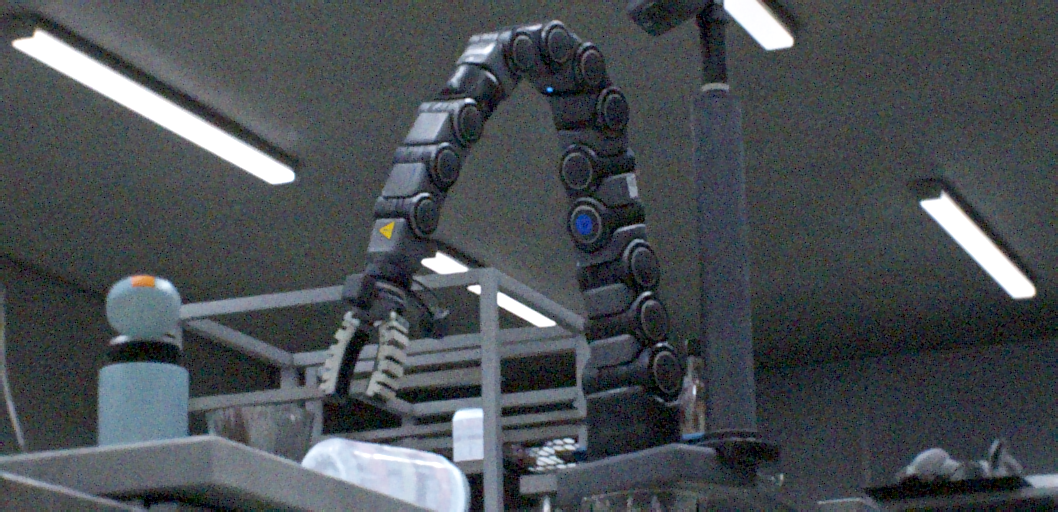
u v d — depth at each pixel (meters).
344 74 6.090
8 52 5.879
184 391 2.225
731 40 5.932
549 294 8.218
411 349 4.945
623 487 2.671
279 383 9.121
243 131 6.488
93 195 7.007
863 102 6.402
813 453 9.255
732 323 2.710
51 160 6.687
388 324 2.491
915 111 6.484
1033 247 7.813
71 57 5.775
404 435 4.881
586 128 2.754
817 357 9.224
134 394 2.197
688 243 7.659
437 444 5.024
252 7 5.640
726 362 2.699
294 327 8.561
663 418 2.721
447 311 2.598
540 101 6.326
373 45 5.900
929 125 6.600
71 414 7.831
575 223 2.765
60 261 7.665
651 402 2.719
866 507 5.588
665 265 7.903
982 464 6.678
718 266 2.725
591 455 2.732
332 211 7.222
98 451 1.487
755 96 6.333
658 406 2.721
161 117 6.193
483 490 4.570
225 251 7.605
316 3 5.627
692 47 5.972
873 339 8.968
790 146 6.743
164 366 2.210
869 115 6.505
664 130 6.580
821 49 6.010
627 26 5.823
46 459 1.498
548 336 4.849
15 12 5.631
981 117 6.547
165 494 1.471
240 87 6.162
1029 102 6.438
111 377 2.208
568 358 9.129
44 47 5.693
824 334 8.872
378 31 5.810
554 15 5.740
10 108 6.268
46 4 5.589
